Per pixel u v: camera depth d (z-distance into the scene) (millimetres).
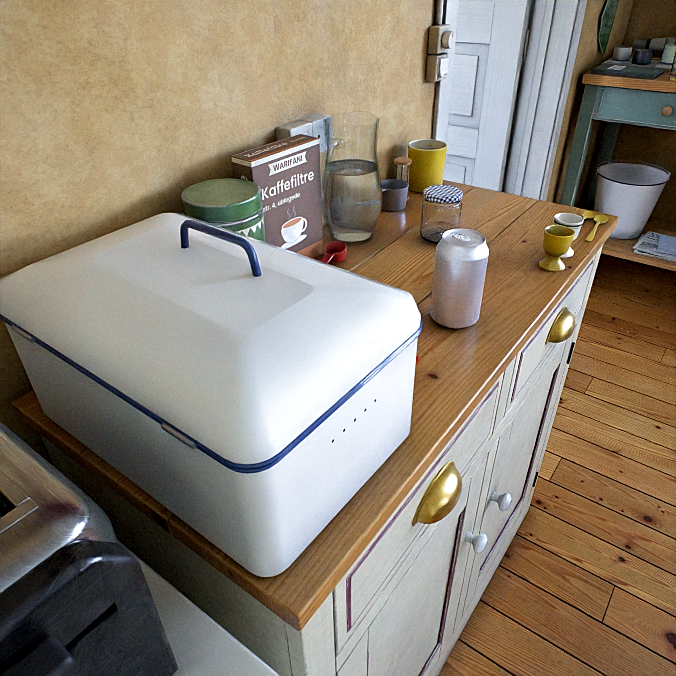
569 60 1872
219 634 428
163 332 433
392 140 1150
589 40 2004
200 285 485
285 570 460
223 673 405
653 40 2266
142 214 719
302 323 438
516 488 1263
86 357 451
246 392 378
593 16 1950
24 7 534
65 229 641
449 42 1122
